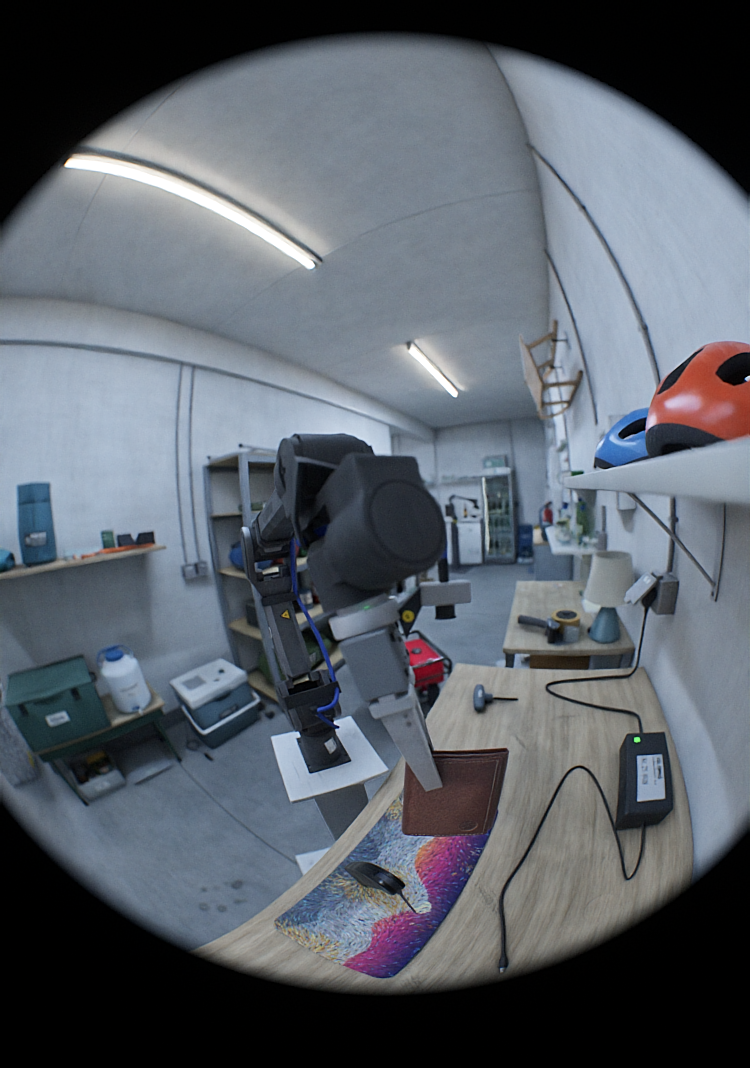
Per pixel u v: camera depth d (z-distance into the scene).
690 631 0.332
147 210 0.451
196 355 1.576
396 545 0.151
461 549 5.242
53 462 0.834
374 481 0.160
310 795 0.312
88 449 1.031
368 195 0.754
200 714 1.165
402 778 0.379
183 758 1.023
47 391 0.729
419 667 1.453
